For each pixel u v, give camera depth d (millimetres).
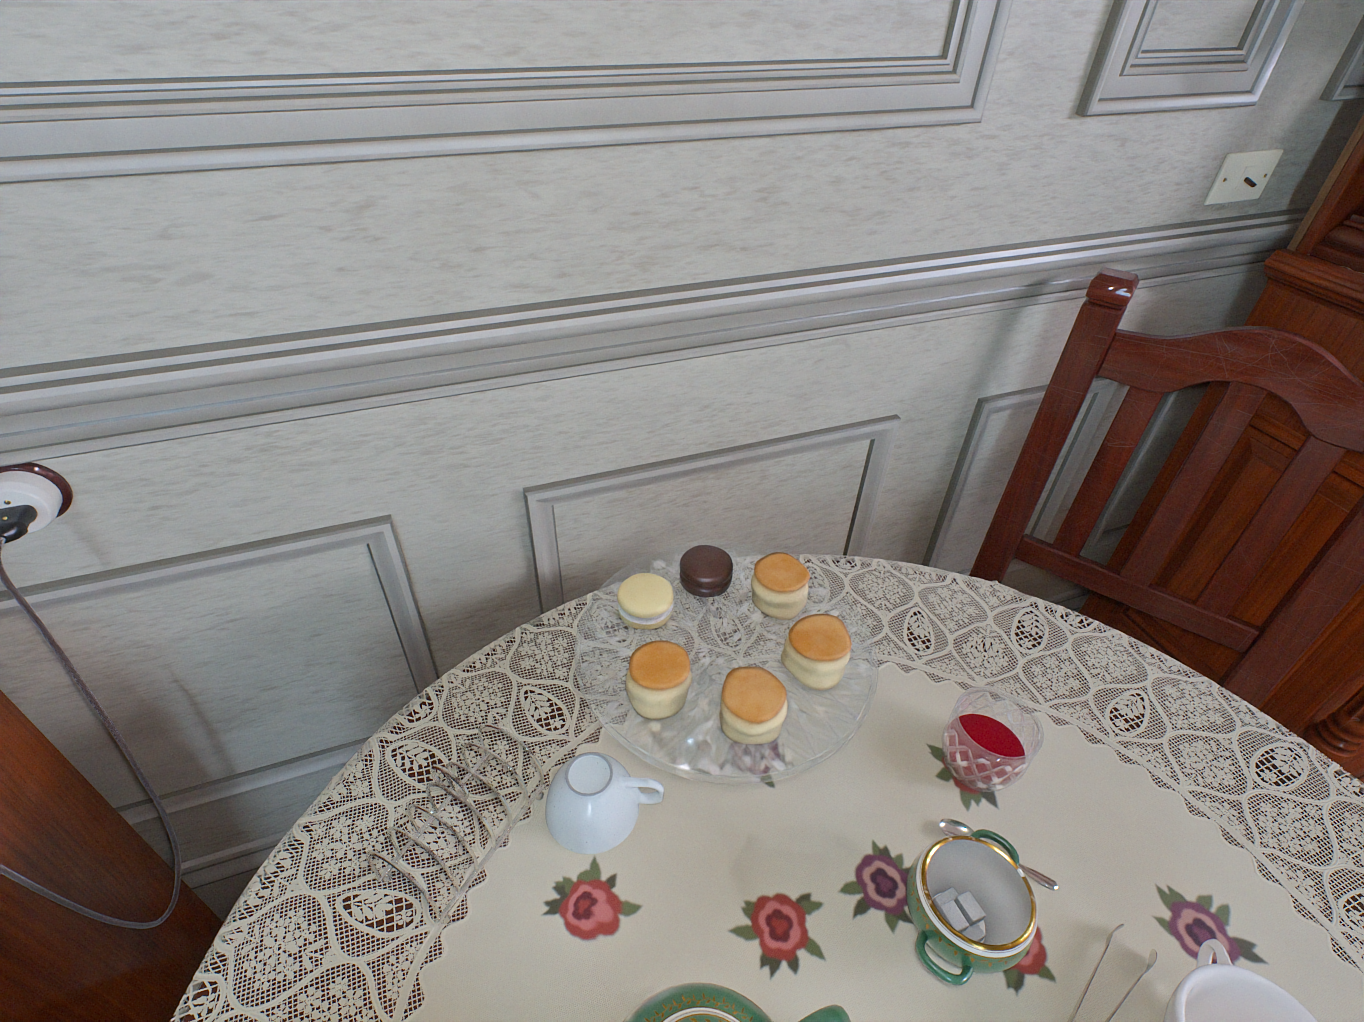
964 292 978
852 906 623
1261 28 894
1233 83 932
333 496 845
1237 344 907
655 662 623
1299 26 925
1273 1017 529
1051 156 912
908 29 750
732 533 1135
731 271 850
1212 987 541
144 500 768
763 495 1106
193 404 710
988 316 1043
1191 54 883
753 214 816
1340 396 870
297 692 1014
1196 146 986
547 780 707
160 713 951
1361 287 1012
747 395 974
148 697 928
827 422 1059
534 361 812
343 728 1092
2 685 843
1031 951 600
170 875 1062
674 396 932
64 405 662
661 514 1054
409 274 723
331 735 1092
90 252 619
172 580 830
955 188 890
